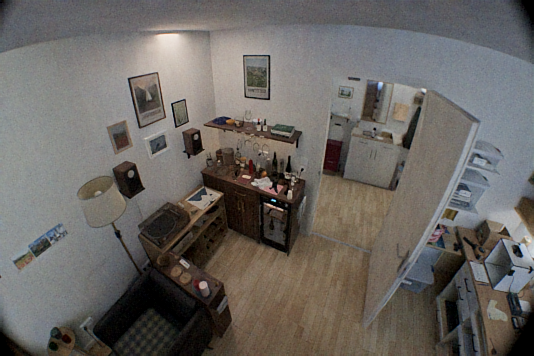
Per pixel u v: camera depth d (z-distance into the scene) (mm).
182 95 2104
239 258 2522
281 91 2127
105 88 1363
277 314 1925
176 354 1088
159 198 2110
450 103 1050
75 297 1338
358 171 3781
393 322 1728
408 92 3071
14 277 880
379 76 1603
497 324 849
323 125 2052
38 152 1011
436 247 1578
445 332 1355
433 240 1625
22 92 845
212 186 2670
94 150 1390
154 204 2060
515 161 1215
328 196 3557
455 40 1182
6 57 700
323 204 3381
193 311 1314
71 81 1120
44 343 1033
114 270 1704
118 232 1478
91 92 1272
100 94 1339
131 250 1869
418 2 607
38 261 1006
